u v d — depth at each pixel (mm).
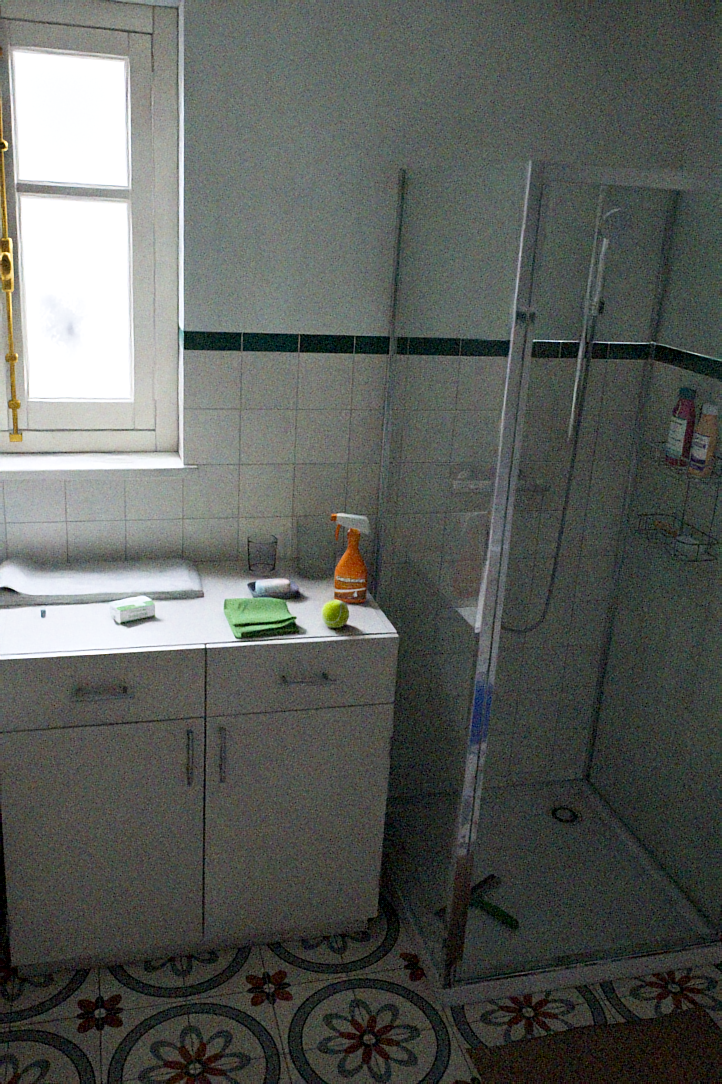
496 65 2467
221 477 2628
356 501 2751
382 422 2690
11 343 2497
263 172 2406
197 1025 2280
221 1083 2134
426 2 2377
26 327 2528
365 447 2706
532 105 2522
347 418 2665
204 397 2547
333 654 2262
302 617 2358
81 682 2125
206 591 2478
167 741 2224
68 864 2261
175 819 2295
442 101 2461
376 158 2465
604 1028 2331
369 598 2498
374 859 2482
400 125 2454
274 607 2337
